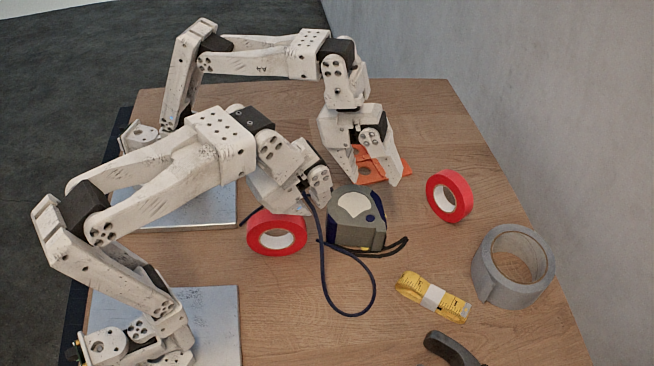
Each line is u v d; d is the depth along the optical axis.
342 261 0.546
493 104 0.896
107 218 0.243
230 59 0.412
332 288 0.517
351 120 0.436
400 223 0.596
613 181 0.536
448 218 0.591
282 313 0.489
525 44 0.743
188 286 0.504
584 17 0.559
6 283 1.349
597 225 0.575
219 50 0.428
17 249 1.467
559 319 0.488
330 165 0.670
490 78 0.897
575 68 0.604
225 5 3.133
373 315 0.493
